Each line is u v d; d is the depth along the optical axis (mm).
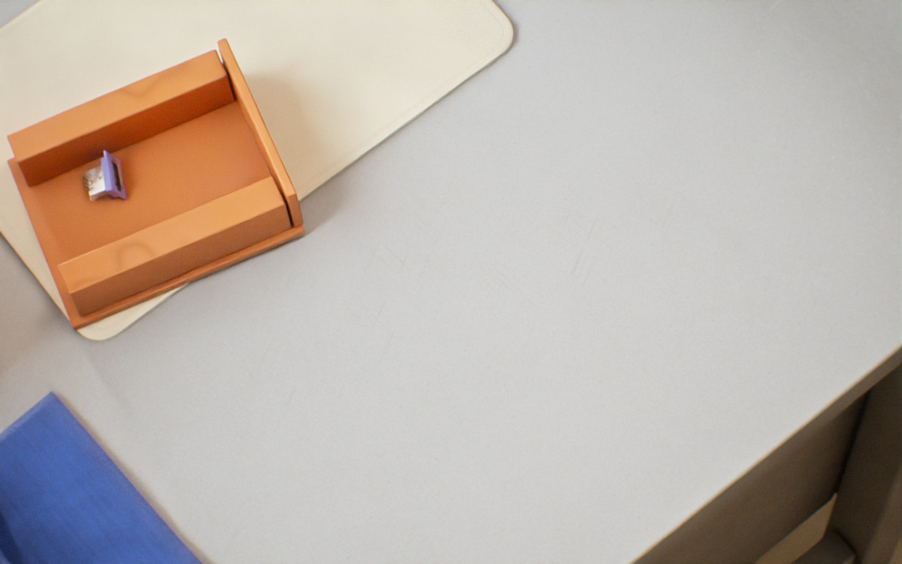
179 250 1064
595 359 1070
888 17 1130
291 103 1124
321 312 1085
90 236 1097
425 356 1074
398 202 1105
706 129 1112
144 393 1074
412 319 1081
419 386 1069
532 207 1100
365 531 1043
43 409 1069
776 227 1090
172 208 1100
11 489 1053
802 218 1092
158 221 1098
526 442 1056
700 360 1067
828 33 1129
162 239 1065
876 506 1542
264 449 1061
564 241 1093
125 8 1149
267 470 1057
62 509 1047
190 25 1144
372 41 1135
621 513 1041
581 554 1034
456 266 1091
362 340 1079
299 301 1088
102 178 1100
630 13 1138
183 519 1049
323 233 1100
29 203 1105
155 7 1149
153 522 1044
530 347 1073
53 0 1153
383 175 1110
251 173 1105
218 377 1075
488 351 1074
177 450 1062
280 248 1098
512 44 1134
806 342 1068
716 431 1053
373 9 1142
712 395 1060
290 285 1091
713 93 1119
